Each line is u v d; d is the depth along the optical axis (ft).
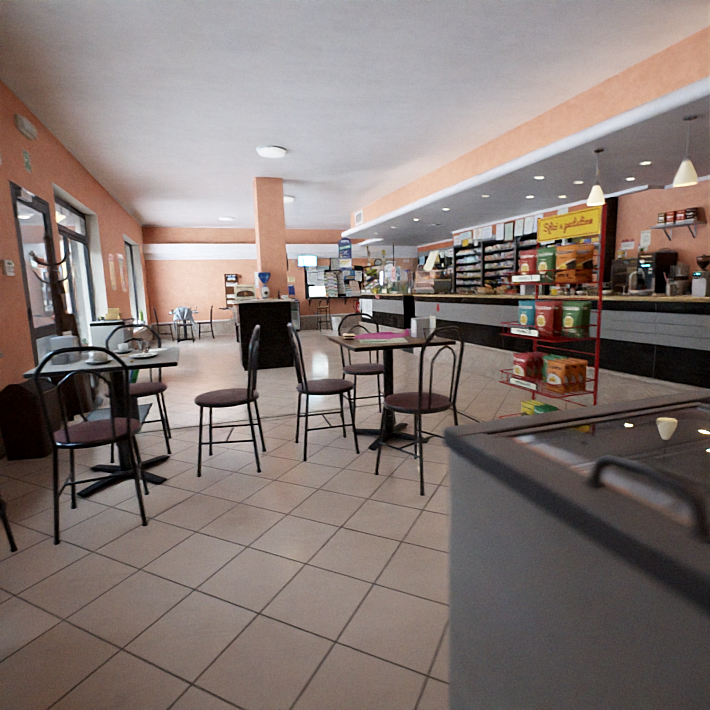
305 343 33.449
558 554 1.617
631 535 1.325
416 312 25.571
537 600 1.746
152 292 39.382
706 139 13.136
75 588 5.558
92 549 6.399
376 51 11.155
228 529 6.825
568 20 10.074
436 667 4.253
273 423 12.170
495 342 18.842
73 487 7.561
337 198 29.382
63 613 5.126
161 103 13.835
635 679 1.347
